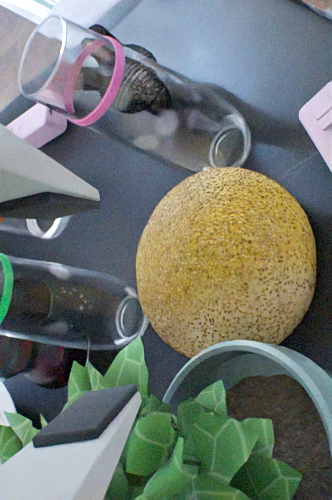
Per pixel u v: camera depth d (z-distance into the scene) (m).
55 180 0.101
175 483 0.158
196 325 0.333
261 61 0.419
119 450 0.106
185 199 0.350
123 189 0.510
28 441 0.200
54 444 0.105
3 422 0.564
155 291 0.350
